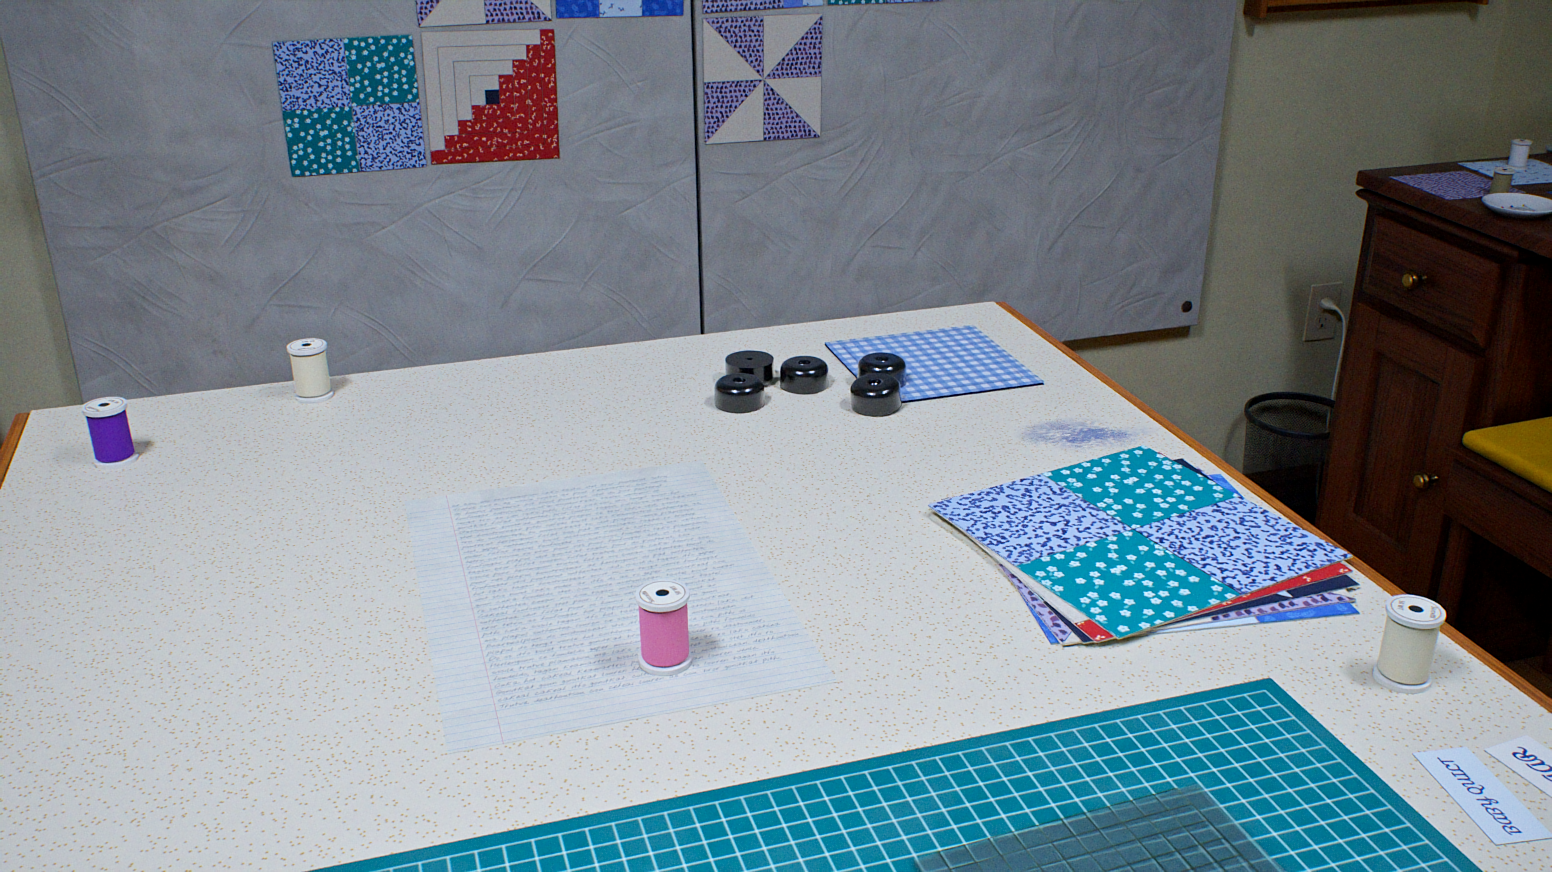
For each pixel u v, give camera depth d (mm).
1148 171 2523
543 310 2294
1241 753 731
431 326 2249
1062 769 720
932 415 1124
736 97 2247
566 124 2187
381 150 2119
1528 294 2110
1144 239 2576
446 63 2098
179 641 836
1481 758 731
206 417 1128
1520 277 2101
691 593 882
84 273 2066
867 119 2329
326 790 713
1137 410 1131
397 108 2103
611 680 798
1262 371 2827
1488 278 2139
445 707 775
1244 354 2798
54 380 2153
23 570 912
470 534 952
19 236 2060
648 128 2227
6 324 2102
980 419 1117
